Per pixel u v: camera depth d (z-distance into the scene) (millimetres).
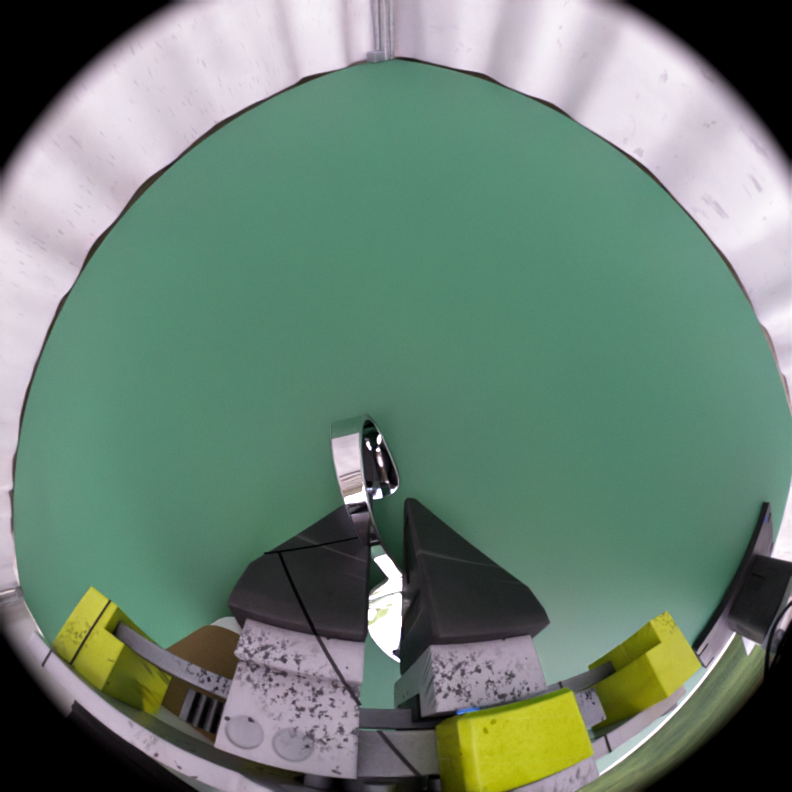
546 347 112
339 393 110
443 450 107
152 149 116
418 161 130
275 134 140
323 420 108
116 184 112
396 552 101
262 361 112
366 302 115
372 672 91
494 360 111
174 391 110
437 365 111
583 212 126
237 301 116
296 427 108
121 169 107
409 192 125
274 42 92
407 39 145
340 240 120
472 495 104
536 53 98
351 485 60
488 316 114
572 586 97
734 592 74
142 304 118
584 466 105
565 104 146
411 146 133
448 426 108
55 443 105
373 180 127
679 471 103
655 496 102
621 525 100
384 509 103
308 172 129
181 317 116
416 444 107
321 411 109
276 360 112
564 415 108
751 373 112
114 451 105
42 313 106
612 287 118
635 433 107
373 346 112
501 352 112
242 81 121
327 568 50
